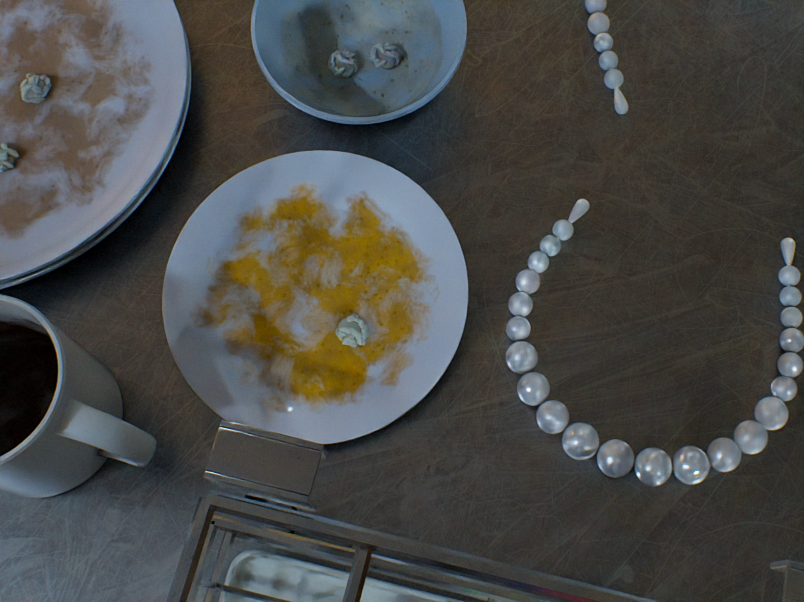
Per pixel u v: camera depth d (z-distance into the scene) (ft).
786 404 1.816
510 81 2.009
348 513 1.715
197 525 0.963
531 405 1.763
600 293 1.869
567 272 1.880
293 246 1.850
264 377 1.766
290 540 1.399
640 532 1.728
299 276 1.831
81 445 1.584
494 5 2.066
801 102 2.026
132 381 1.772
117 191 1.827
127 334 1.799
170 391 1.769
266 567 1.621
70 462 1.588
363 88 1.947
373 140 1.951
